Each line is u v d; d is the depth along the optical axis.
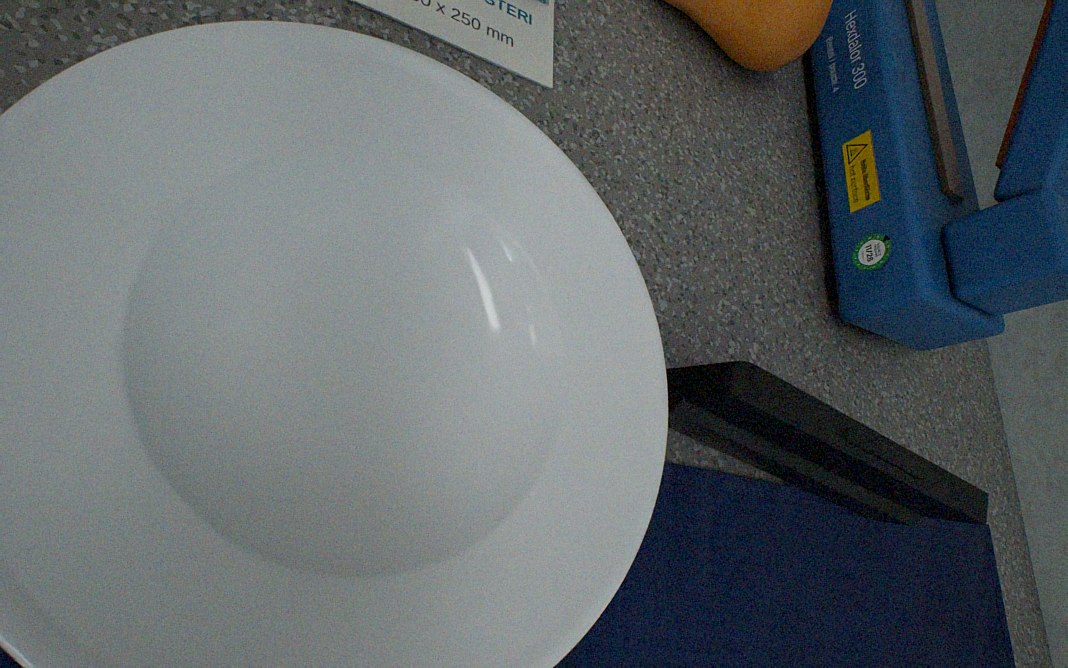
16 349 0.121
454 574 0.158
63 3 0.177
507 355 0.208
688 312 0.282
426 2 0.248
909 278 0.300
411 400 0.191
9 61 0.166
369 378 0.186
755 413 0.210
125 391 0.134
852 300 0.325
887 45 0.349
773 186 0.350
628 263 0.214
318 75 0.177
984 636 0.333
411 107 0.193
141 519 0.126
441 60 0.246
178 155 0.153
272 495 0.156
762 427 0.224
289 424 0.169
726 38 0.335
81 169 0.137
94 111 0.140
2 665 0.132
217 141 0.160
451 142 0.200
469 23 0.258
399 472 0.180
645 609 0.223
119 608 0.116
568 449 0.189
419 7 0.246
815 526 0.285
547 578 0.166
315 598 0.139
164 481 0.133
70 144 0.136
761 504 0.270
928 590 0.318
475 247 0.209
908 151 0.322
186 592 0.125
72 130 0.136
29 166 0.129
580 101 0.283
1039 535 0.390
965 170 0.356
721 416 0.229
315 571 0.144
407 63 0.191
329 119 0.180
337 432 0.175
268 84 0.169
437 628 0.148
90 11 0.181
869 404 0.340
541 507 0.177
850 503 0.278
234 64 0.163
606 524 0.179
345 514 0.165
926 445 0.359
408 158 0.193
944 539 0.339
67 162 0.135
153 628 0.118
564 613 0.161
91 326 0.133
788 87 0.391
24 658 0.103
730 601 0.245
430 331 0.202
